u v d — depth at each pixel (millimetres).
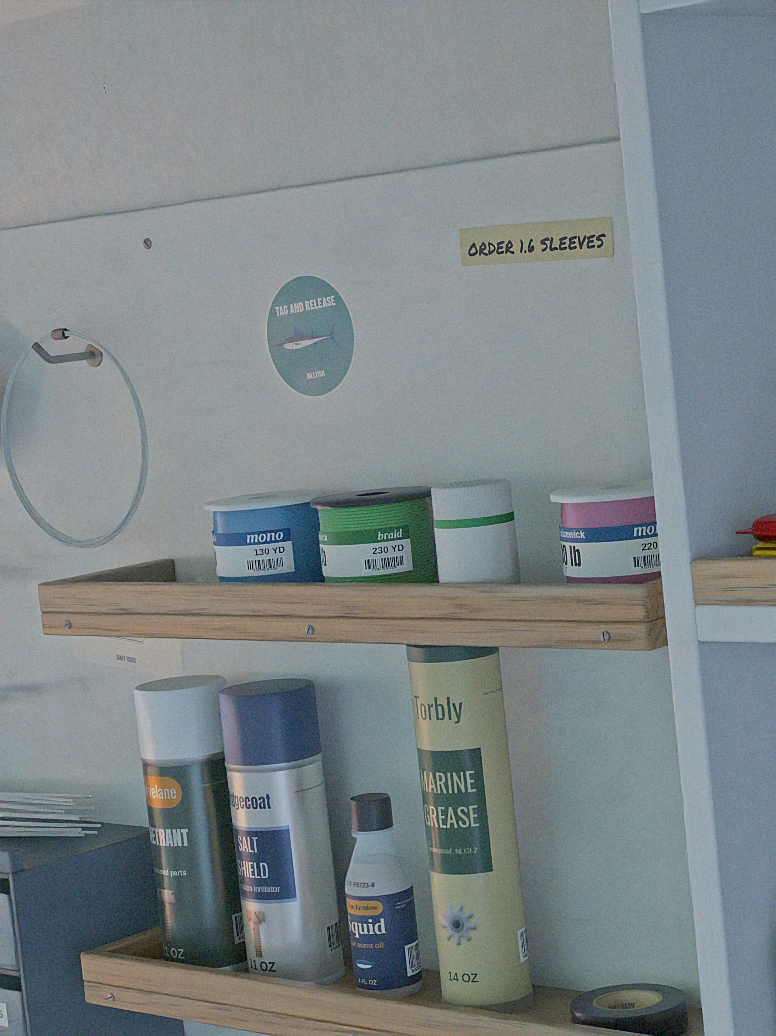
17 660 1957
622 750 1567
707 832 1233
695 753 1232
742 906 1247
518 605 1450
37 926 1780
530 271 1565
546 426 1573
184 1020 1882
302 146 1696
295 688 1678
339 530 1582
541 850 1623
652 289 1211
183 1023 1883
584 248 1533
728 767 1240
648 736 1552
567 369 1555
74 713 1919
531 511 1590
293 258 1699
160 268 1788
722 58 1245
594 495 1440
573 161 1531
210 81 1746
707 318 1233
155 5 1773
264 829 1676
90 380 1855
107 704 1892
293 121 1699
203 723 1730
